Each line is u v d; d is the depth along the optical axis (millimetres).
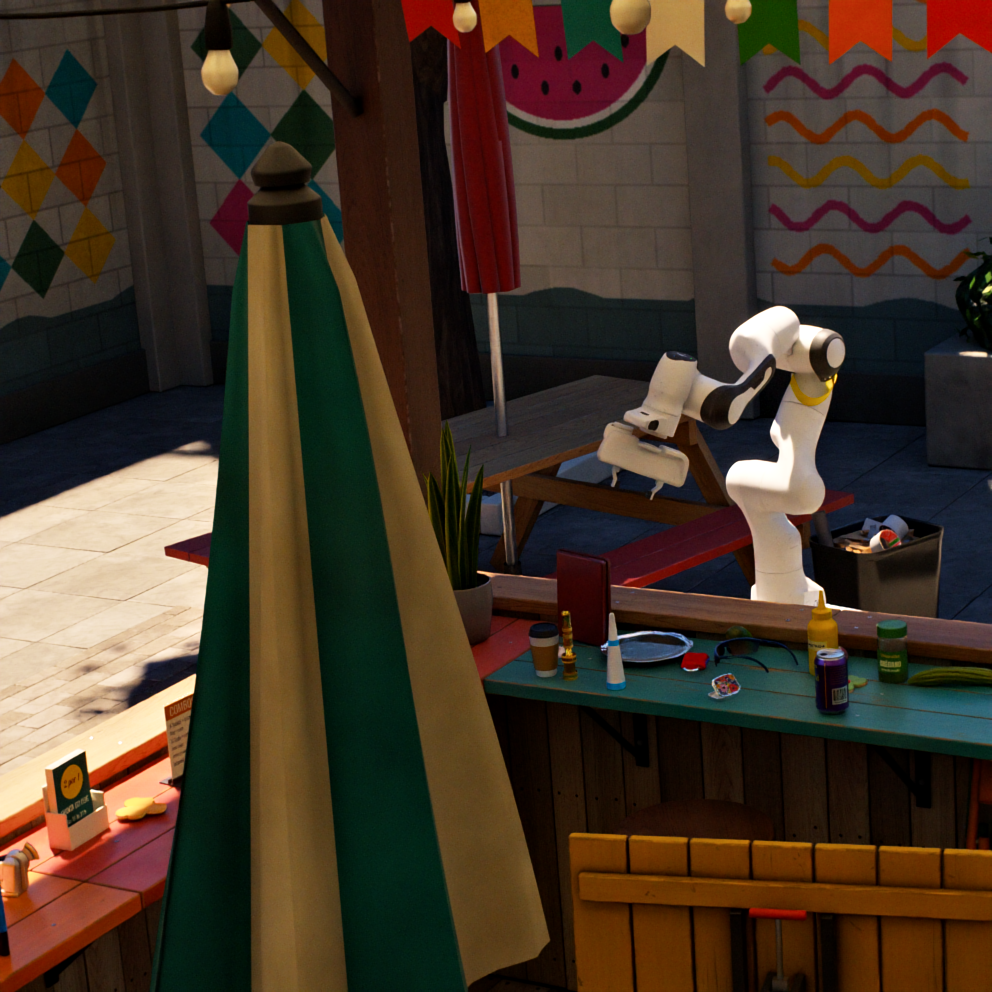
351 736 2588
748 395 5212
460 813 2720
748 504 5494
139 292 12640
